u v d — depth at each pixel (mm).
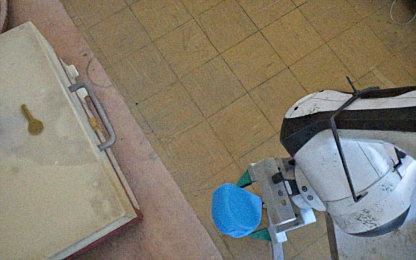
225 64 1782
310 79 1767
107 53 1789
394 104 321
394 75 1778
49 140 594
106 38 1809
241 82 1759
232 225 620
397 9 1871
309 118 415
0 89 615
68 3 1857
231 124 1705
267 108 1727
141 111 1715
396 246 720
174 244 744
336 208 439
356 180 416
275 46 1809
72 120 603
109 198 572
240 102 1733
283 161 611
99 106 655
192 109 1721
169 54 1791
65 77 698
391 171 426
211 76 1765
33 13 875
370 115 332
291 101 1737
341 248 718
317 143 415
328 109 400
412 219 734
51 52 692
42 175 579
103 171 583
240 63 1784
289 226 593
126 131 803
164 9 1855
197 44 1807
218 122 1706
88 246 667
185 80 1758
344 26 1843
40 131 594
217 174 1644
